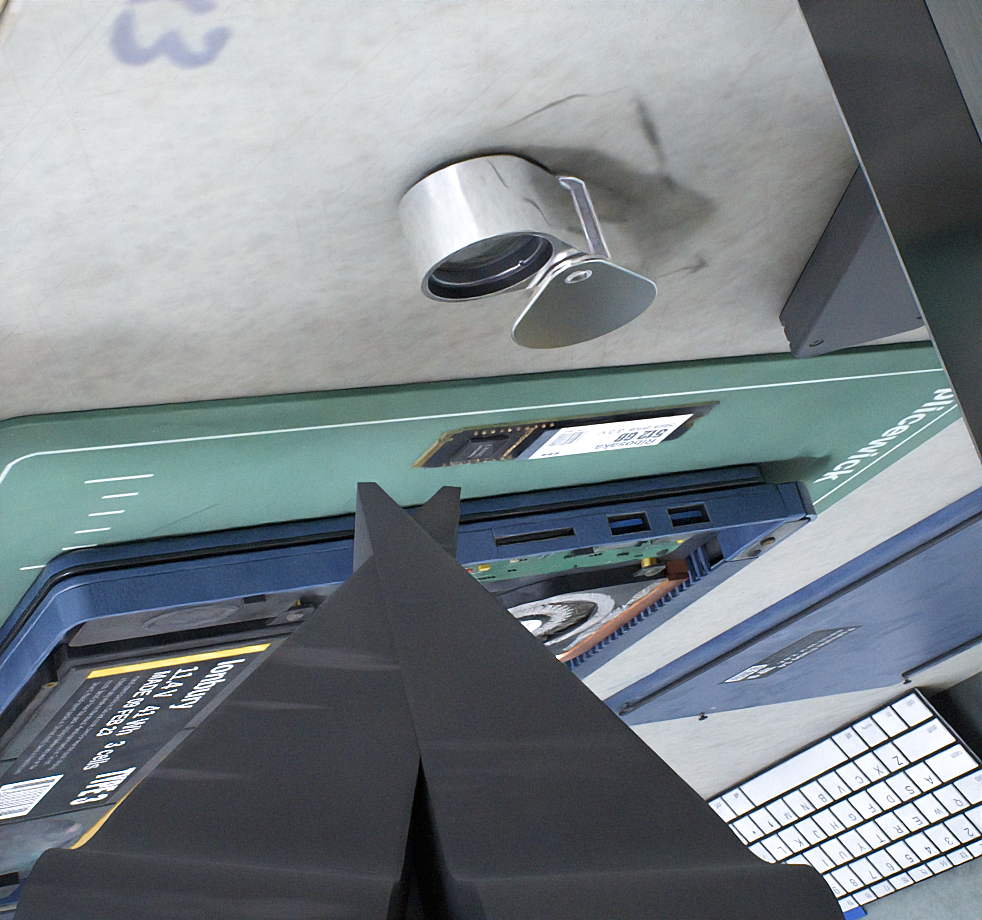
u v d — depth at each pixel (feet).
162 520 1.618
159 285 1.254
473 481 1.758
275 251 1.258
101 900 0.360
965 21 0.859
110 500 1.544
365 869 0.407
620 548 1.890
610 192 1.311
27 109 1.029
